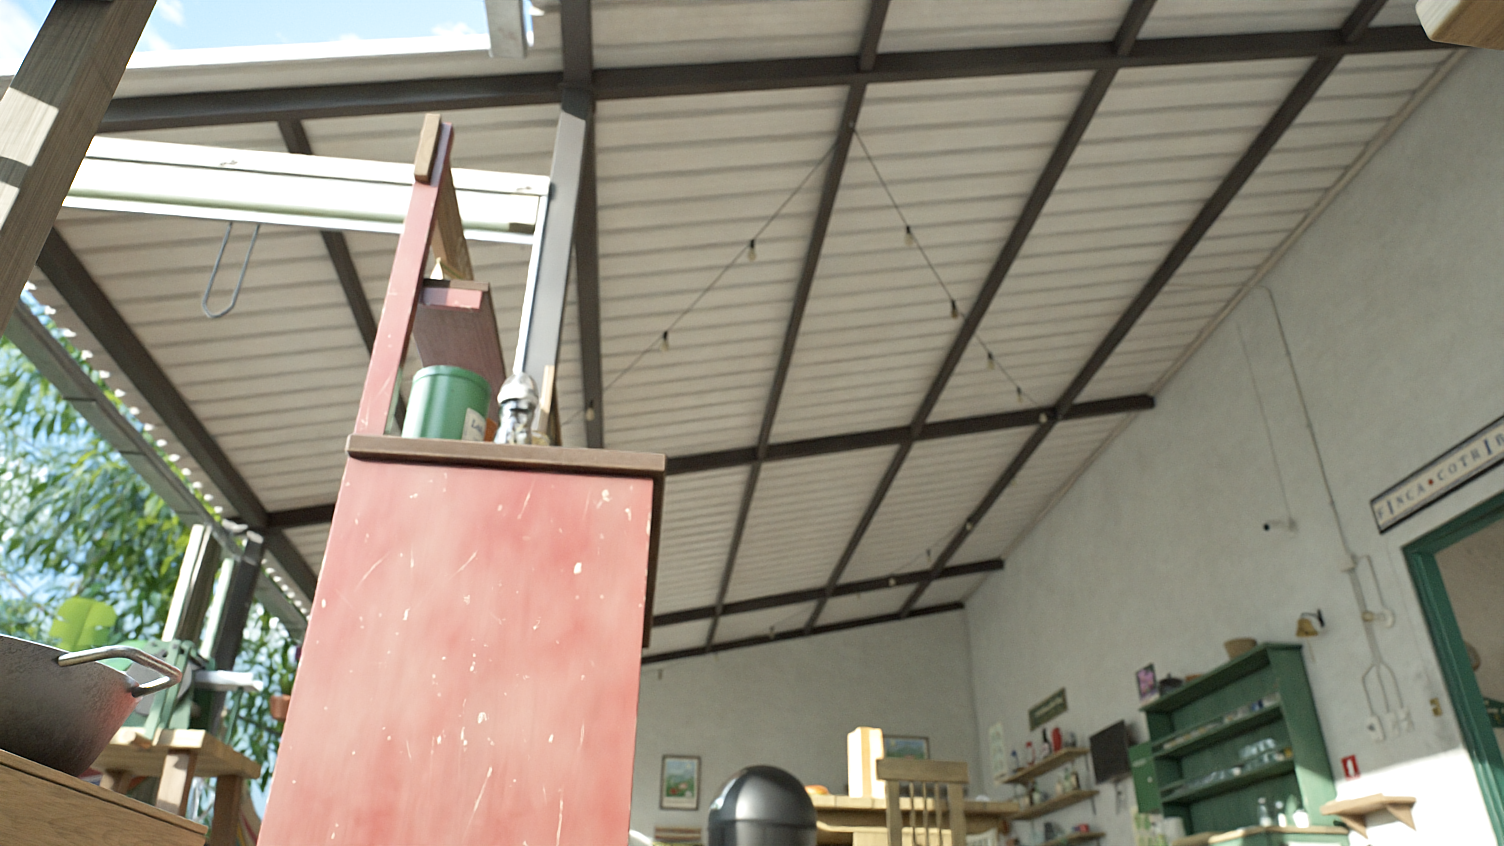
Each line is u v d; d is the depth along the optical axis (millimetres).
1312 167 5583
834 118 4427
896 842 3523
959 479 8543
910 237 4710
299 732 1422
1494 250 4633
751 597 10220
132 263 4306
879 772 3638
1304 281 6013
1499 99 4660
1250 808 6159
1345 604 5466
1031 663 9826
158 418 5350
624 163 4401
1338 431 5621
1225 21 4397
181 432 5290
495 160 4237
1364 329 5467
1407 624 5009
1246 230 5972
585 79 3786
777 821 3011
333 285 4704
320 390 5438
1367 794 5199
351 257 4533
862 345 6218
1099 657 8374
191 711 3113
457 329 1978
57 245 4023
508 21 3536
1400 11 4578
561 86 3807
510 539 1598
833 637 11583
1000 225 5400
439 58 3735
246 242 4339
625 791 1433
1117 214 5539
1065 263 5873
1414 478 5006
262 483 6173
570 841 1393
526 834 1391
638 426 6576
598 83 3870
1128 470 8092
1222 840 5625
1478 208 4742
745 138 4454
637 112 4194
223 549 6607
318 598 1517
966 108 4547
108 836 839
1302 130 5213
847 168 4736
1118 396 7718
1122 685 7939
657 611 9985
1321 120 5172
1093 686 8447
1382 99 5122
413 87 3752
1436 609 4885
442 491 1625
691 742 10828
